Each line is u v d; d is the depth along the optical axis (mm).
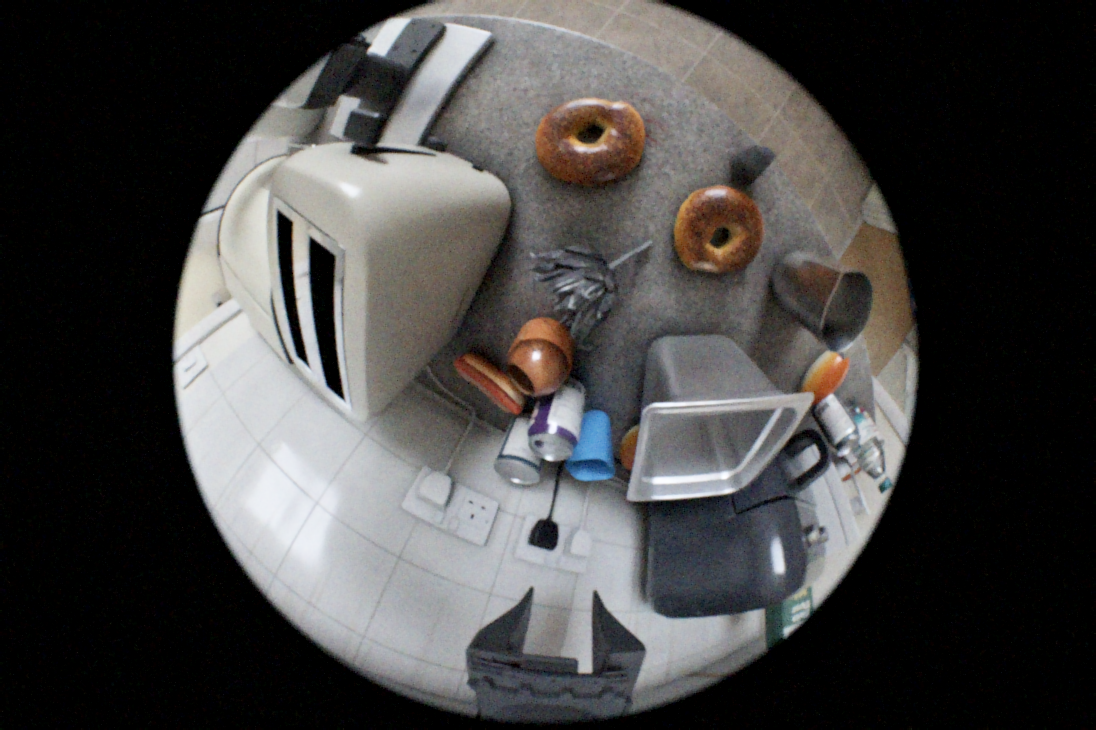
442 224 129
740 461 217
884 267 453
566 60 122
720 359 203
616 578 337
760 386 158
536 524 349
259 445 190
